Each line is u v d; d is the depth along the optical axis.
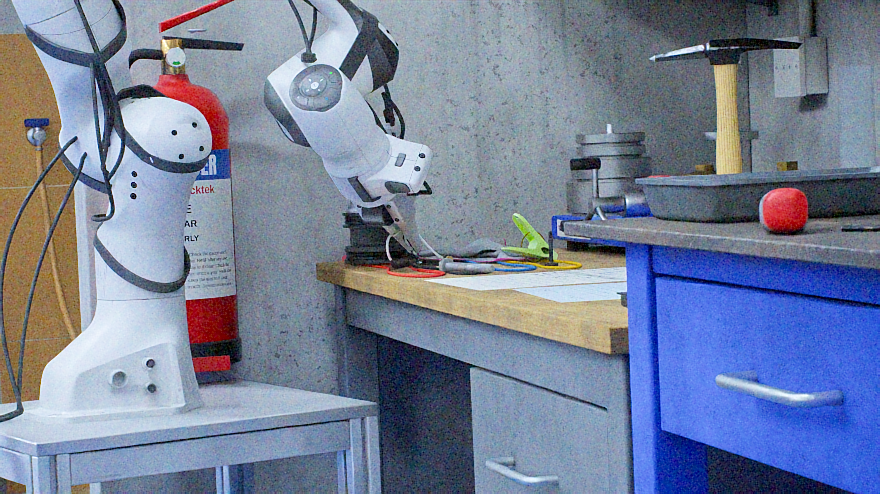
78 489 4.974
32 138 4.921
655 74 3.266
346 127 2.657
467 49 3.184
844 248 1.349
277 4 3.104
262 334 3.118
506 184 3.209
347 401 2.696
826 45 3.046
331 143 2.668
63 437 2.477
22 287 4.932
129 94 2.698
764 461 1.589
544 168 3.224
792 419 1.539
